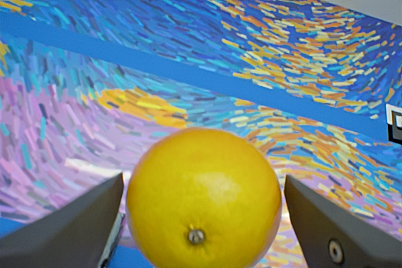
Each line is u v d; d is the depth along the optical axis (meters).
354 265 0.076
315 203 0.096
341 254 0.081
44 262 0.073
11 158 0.298
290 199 0.116
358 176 0.371
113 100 0.346
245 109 0.377
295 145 0.370
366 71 0.447
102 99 0.344
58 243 0.078
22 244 0.071
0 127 0.308
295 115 0.389
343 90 0.423
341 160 0.375
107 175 0.311
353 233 0.078
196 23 0.418
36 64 0.345
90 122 0.330
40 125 0.317
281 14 0.460
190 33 0.409
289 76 0.413
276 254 0.313
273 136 0.369
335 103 0.410
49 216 0.085
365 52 0.463
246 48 0.418
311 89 0.412
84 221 0.091
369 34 0.482
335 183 0.360
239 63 0.405
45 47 0.356
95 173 0.309
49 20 0.372
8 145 0.303
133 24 0.396
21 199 0.285
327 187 0.356
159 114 0.351
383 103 0.428
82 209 0.090
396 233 0.350
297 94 0.403
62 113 0.328
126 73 0.364
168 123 0.348
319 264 0.094
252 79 0.398
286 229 0.325
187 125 0.352
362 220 0.085
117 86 0.354
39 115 0.321
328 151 0.377
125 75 0.362
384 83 0.445
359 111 0.413
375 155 0.389
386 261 0.064
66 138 0.317
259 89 0.394
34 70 0.341
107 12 0.395
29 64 0.343
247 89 0.390
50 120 0.322
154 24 0.403
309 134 0.381
